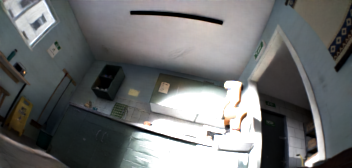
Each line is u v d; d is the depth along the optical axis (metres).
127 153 1.580
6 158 0.577
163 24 2.037
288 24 0.810
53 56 2.145
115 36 2.562
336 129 0.272
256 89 1.747
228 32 1.727
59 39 2.153
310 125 1.618
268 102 2.235
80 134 1.760
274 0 0.972
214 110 2.005
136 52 2.794
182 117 2.290
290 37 0.813
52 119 2.450
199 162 1.399
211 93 2.163
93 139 1.707
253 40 1.625
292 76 1.682
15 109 1.500
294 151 1.654
